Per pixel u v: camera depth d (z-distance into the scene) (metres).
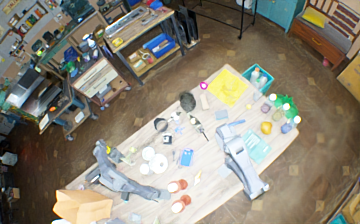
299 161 1.387
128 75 2.558
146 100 2.252
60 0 2.208
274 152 0.892
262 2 2.011
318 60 1.722
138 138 1.205
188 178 0.991
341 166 1.162
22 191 2.315
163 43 2.292
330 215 1.009
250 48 2.124
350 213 0.730
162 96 2.203
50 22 2.394
